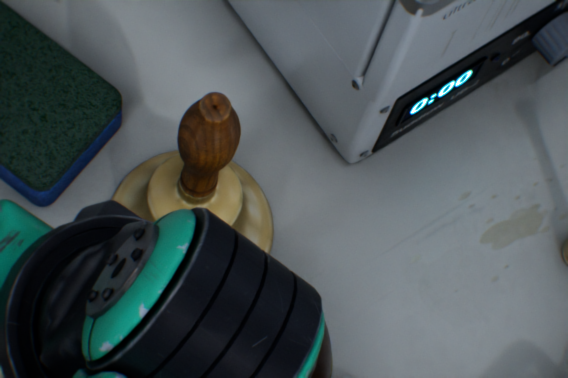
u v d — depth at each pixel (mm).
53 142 688
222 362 288
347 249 722
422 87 663
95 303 299
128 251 304
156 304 287
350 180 734
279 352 292
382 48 607
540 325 721
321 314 303
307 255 718
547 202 743
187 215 299
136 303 286
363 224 727
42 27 742
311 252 719
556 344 718
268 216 716
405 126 712
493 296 723
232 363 289
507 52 711
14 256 378
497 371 710
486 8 614
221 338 288
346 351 705
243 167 730
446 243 729
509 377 710
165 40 748
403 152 743
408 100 668
